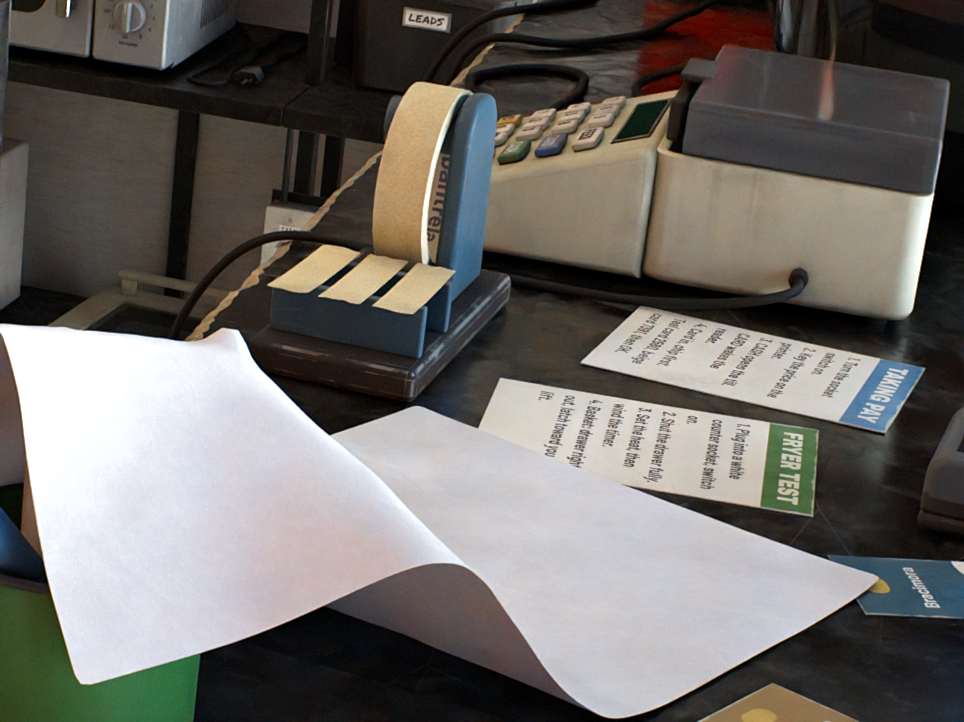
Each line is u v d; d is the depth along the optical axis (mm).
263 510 762
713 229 1314
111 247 3997
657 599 960
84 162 3963
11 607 736
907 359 1276
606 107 1416
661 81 1808
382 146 3858
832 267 1308
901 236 1296
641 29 1972
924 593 998
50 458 728
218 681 858
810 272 1311
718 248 1317
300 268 1166
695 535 1024
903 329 1323
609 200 1321
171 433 759
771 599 973
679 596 965
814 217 1302
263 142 3894
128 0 3361
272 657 879
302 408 1110
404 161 1181
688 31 1987
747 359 1244
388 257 1196
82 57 3479
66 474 732
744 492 1076
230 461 766
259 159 3904
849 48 1519
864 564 1018
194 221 3956
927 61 1498
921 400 1219
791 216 1304
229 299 1240
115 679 746
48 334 740
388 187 1183
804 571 1002
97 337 755
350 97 3447
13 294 3886
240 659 875
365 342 1144
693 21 2027
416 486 1037
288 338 1146
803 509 1066
